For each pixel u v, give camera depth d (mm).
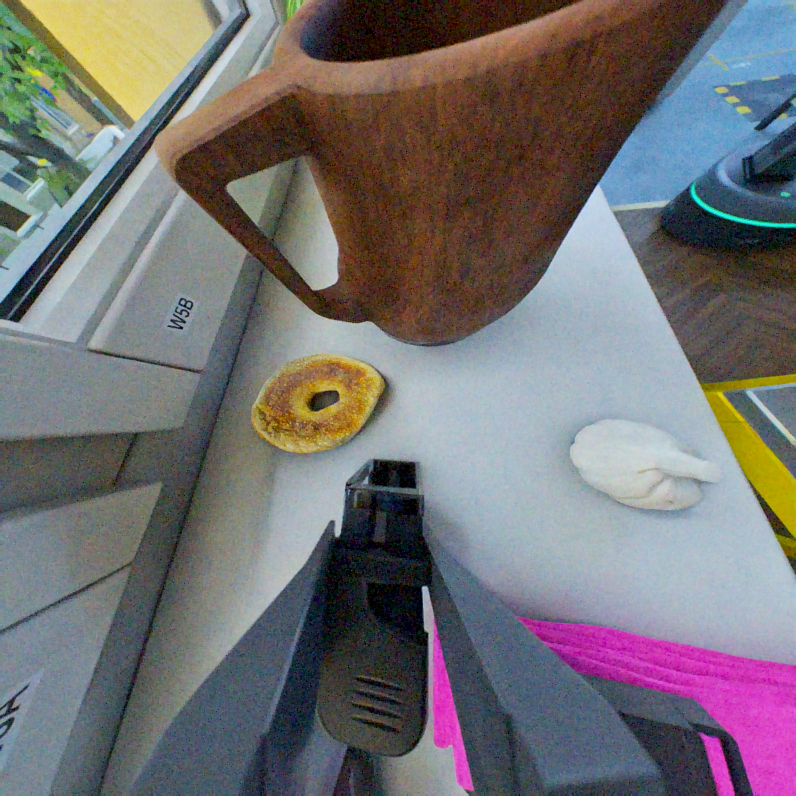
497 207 66
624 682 101
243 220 70
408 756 116
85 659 109
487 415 172
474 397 178
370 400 168
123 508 124
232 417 203
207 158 55
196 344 166
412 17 78
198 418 191
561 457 155
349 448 178
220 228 188
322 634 80
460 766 90
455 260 86
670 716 88
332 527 106
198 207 169
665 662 109
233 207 66
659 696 94
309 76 50
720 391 179
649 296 188
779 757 89
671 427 152
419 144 52
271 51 258
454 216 69
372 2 72
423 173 58
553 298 200
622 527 137
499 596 133
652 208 1181
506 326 197
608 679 100
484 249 82
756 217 867
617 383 167
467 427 171
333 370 179
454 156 54
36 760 95
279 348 224
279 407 168
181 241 156
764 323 895
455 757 93
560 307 196
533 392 173
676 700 93
